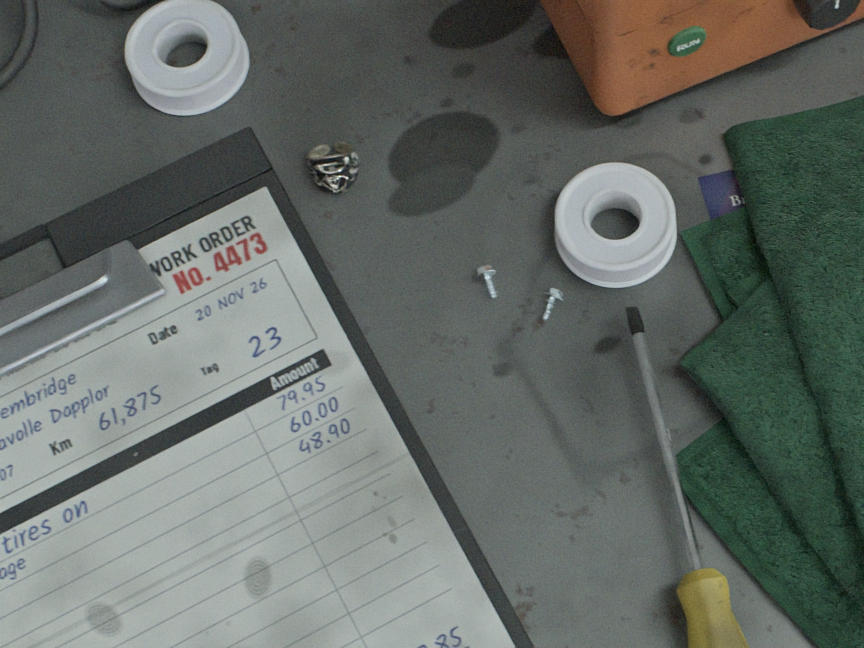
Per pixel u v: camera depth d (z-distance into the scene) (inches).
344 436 28.84
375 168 30.77
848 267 29.08
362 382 29.18
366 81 31.36
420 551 28.24
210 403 28.98
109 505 28.32
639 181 30.16
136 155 30.70
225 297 29.59
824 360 28.47
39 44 31.40
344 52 31.55
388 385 29.27
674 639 28.10
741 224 30.42
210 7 31.03
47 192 30.39
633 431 29.27
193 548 28.12
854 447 28.03
